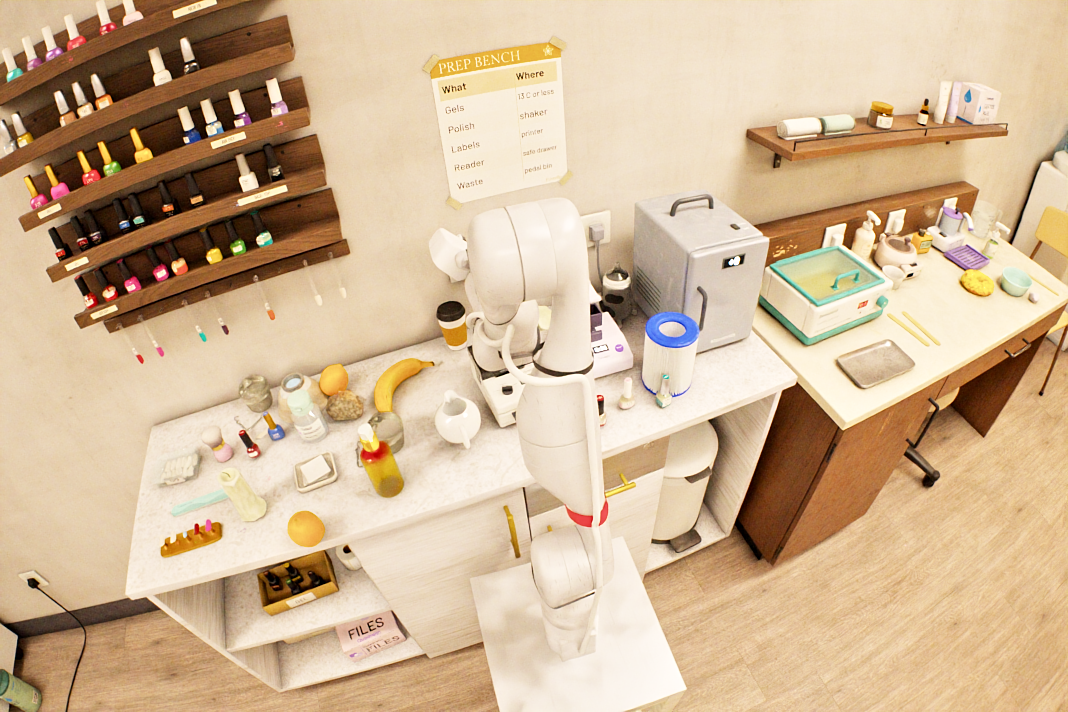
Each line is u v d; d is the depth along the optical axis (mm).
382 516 943
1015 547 1448
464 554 1103
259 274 1035
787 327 1263
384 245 1112
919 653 1283
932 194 1544
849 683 1272
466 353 1250
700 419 1063
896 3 1091
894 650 1311
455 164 1053
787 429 1284
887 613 1402
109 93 712
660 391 1058
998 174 1704
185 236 927
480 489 973
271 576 1195
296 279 1086
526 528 1116
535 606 947
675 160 1215
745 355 1166
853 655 1330
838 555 1580
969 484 1677
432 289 1221
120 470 1204
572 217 481
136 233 806
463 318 1207
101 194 739
